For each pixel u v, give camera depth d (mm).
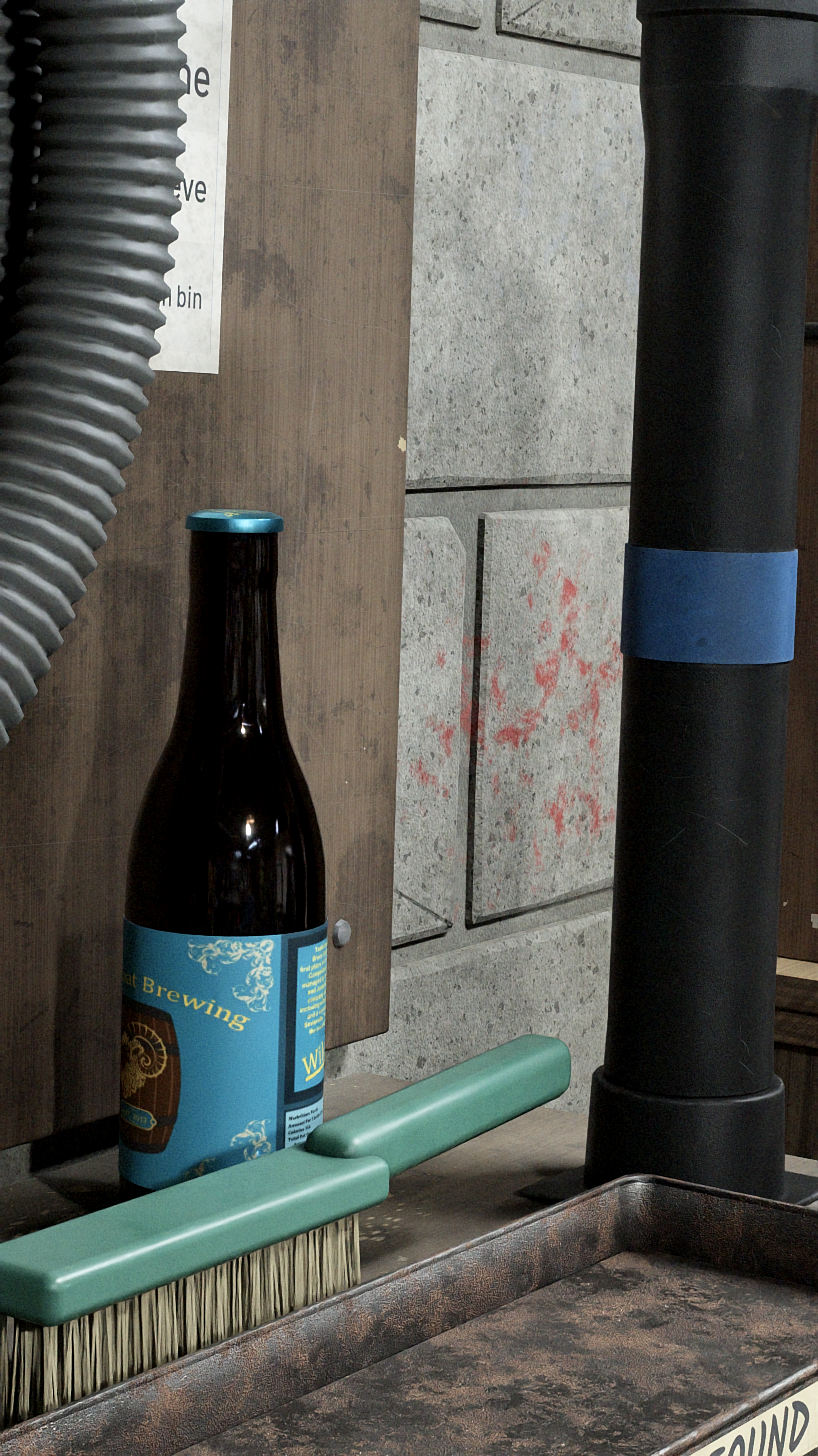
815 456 1530
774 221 1047
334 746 1224
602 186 1401
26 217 860
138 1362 848
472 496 1340
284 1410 868
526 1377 902
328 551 1207
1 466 838
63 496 839
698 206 1045
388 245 1222
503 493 1362
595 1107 1104
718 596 1058
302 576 1194
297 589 1192
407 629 1297
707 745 1066
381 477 1234
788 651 1078
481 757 1359
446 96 1284
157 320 856
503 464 1350
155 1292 853
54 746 1076
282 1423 857
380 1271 1013
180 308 1111
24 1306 808
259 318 1153
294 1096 1028
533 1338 938
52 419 838
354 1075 1285
